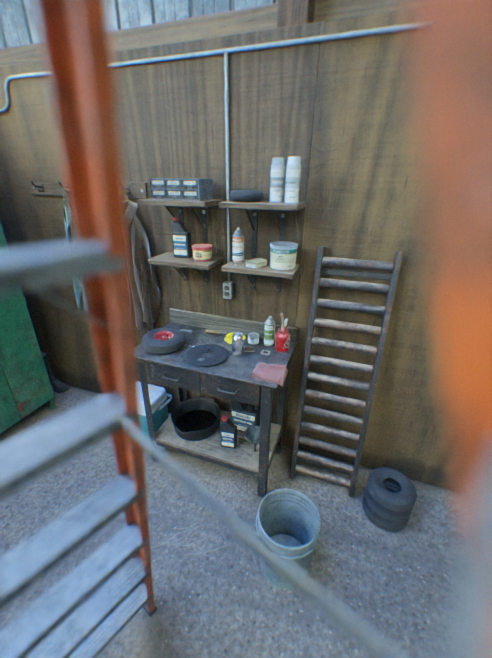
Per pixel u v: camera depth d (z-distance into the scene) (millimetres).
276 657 1360
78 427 517
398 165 1469
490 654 78
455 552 1743
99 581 842
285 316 1978
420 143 1410
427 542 1789
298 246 1776
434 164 126
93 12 252
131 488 751
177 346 1877
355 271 1697
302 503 1677
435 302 1648
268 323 1903
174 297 2217
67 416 540
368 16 1306
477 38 106
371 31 1306
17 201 2362
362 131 1465
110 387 595
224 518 414
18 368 2401
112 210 345
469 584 102
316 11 1469
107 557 889
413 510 1958
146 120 1789
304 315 1931
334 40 1372
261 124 1597
